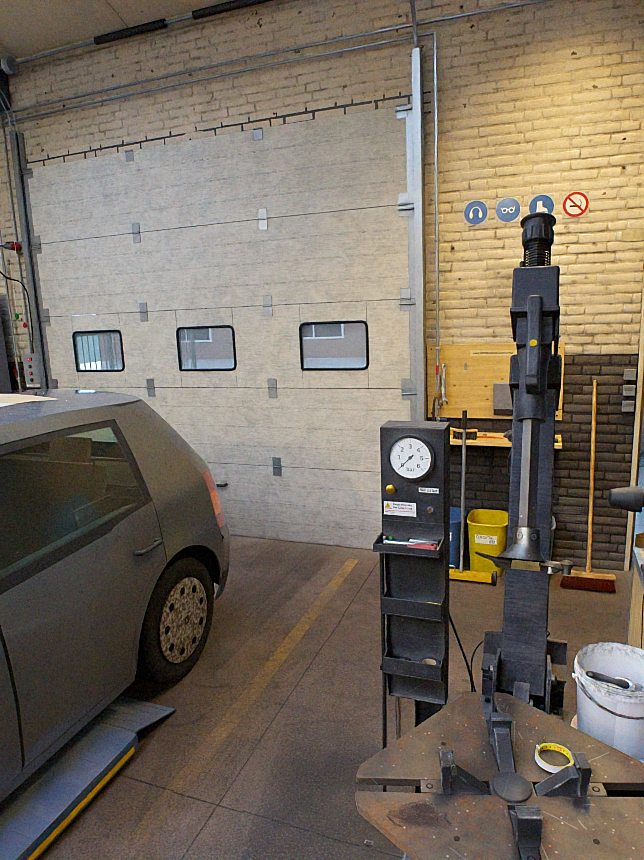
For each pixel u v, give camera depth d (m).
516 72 3.554
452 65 3.670
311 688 2.863
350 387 4.278
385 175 3.889
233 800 2.204
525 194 3.681
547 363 1.521
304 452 4.513
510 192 3.708
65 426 2.425
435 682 1.680
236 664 3.087
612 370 3.715
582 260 3.646
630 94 3.372
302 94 4.030
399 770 1.291
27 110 4.831
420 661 1.645
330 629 3.393
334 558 4.367
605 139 3.466
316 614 3.569
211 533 3.119
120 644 2.463
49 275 5.012
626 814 1.141
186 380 4.747
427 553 1.451
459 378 4.041
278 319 4.364
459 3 3.580
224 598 3.818
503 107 3.619
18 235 5.123
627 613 3.403
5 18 4.322
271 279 4.318
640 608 2.361
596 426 3.815
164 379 4.818
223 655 3.174
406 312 4.028
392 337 4.097
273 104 4.113
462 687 2.817
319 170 4.033
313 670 3.008
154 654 2.720
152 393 4.882
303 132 4.016
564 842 1.089
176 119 4.387
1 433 2.152
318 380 4.353
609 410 3.768
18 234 5.124
